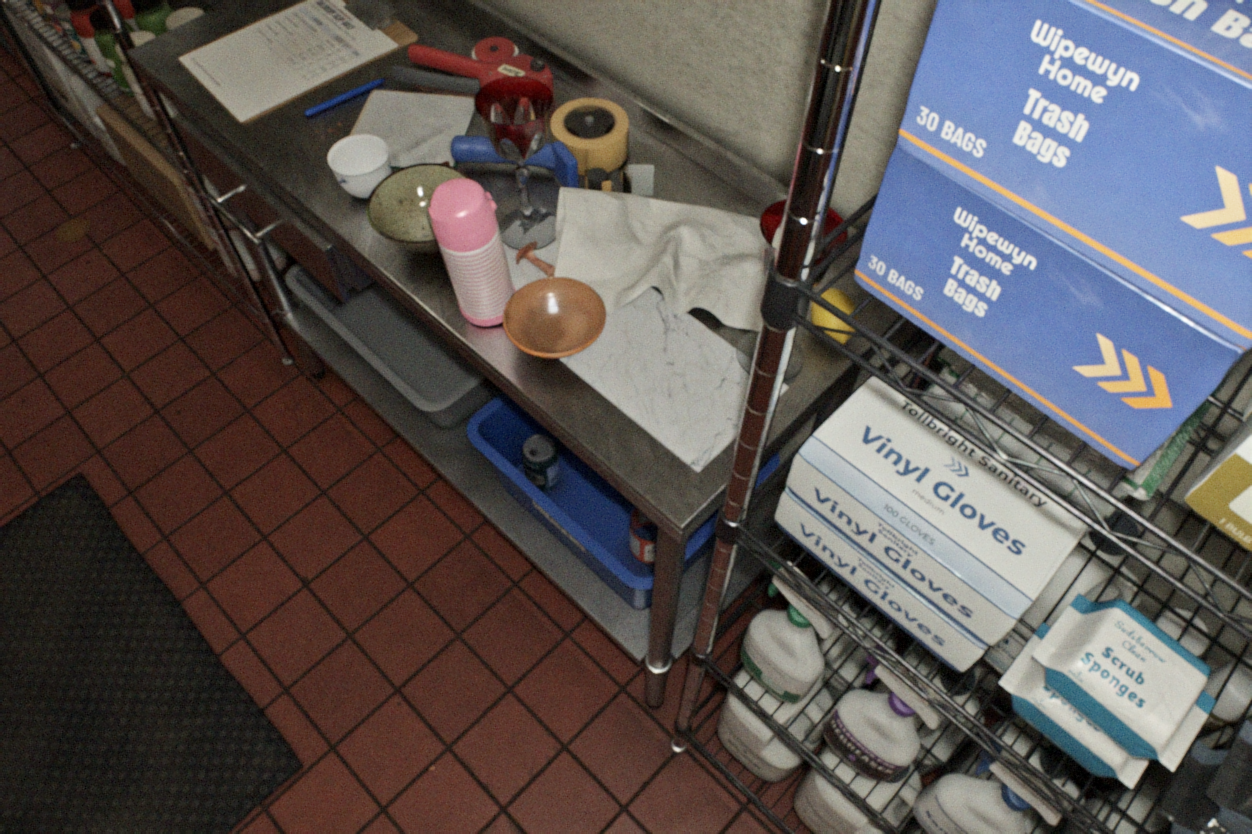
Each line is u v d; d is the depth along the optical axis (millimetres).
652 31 1163
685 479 951
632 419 993
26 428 2049
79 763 1626
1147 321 408
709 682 1728
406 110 1286
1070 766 1197
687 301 1081
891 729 954
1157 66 337
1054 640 675
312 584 1838
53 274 2320
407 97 1303
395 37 1389
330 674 1733
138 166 2136
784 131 1105
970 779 950
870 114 991
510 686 1723
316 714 1690
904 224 487
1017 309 462
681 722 1478
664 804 1603
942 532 683
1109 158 374
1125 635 642
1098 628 649
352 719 1685
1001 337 483
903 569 713
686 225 1132
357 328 1877
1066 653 654
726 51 1090
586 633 1783
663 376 1023
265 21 1415
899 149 460
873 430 735
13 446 2022
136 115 2081
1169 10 343
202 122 1305
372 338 1862
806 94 1041
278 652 1757
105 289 2290
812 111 447
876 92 966
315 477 1979
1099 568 963
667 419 990
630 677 1733
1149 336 412
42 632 1766
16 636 1761
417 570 1857
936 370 1175
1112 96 357
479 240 938
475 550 1883
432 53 1317
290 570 1855
